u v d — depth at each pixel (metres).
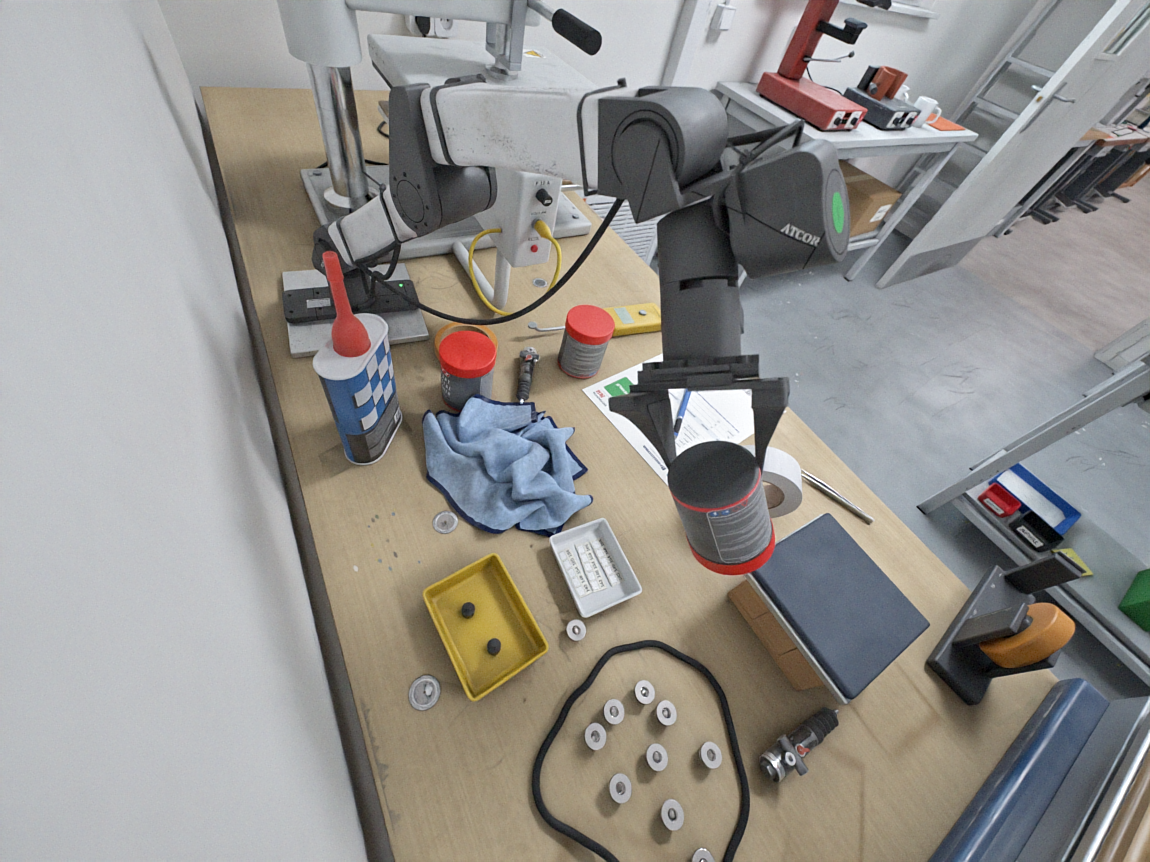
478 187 0.456
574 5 1.458
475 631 0.478
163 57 0.801
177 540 0.223
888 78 1.814
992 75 2.706
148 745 0.151
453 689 0.446
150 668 0.166
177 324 0.345
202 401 0.342
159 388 0.265
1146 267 3.952
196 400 0.328
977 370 2.442
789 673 0.502
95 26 0.398
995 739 0.508
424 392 0.667
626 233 2.050
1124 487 2.058
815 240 0.259
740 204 0.276
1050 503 1.667
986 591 0.609
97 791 0.124
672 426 0.404
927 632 0.574
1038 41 2.614
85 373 0.189
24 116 0.211
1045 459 2.080
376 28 1.263
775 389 0.275
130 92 0.449
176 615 0.198
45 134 0.227
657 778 0.431
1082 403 1.594
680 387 0.351
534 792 0.403
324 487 0.550
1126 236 4.404
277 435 0.656
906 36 2.278
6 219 0.170
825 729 0.465
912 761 0.479
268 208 0.877
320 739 0.355
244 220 0.841
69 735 0.121
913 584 0.614
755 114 1.847
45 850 0.103
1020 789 0.449
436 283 0.827
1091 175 4.527
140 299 0.283
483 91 0.357
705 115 0.285
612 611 0.520
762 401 0.279
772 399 0.277
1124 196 5.361
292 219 0.869
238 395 0.479
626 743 0.444
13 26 0.232
